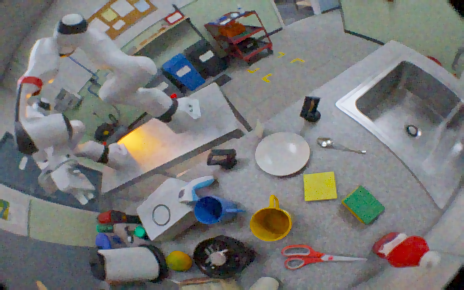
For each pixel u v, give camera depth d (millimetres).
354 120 384
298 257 281
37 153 338
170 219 396
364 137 351
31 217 844
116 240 511
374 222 244
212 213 432
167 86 2293
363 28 1336
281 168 418
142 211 454
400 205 225
